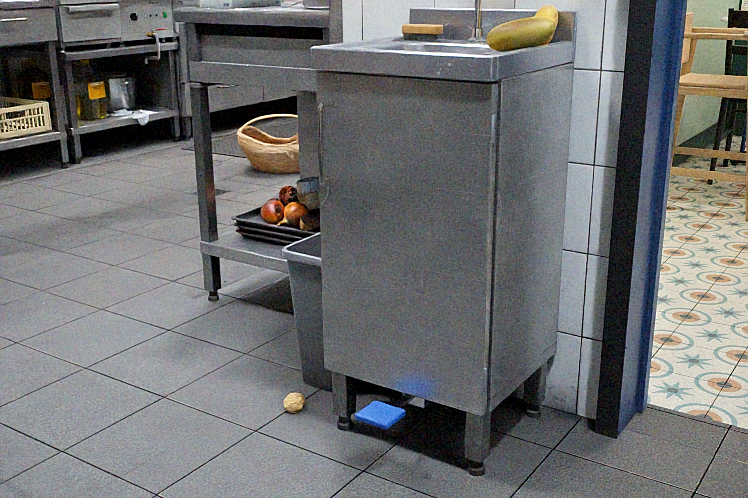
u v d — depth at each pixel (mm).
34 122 4586
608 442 1904
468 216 1604
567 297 1955
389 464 1828
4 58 4850
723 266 3011
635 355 1935
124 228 3524
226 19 2376
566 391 2021
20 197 4026
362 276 1786
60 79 4729
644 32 1652
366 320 1811
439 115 1582
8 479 1789
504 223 1635
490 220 1588
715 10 4680
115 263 3103
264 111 6407
